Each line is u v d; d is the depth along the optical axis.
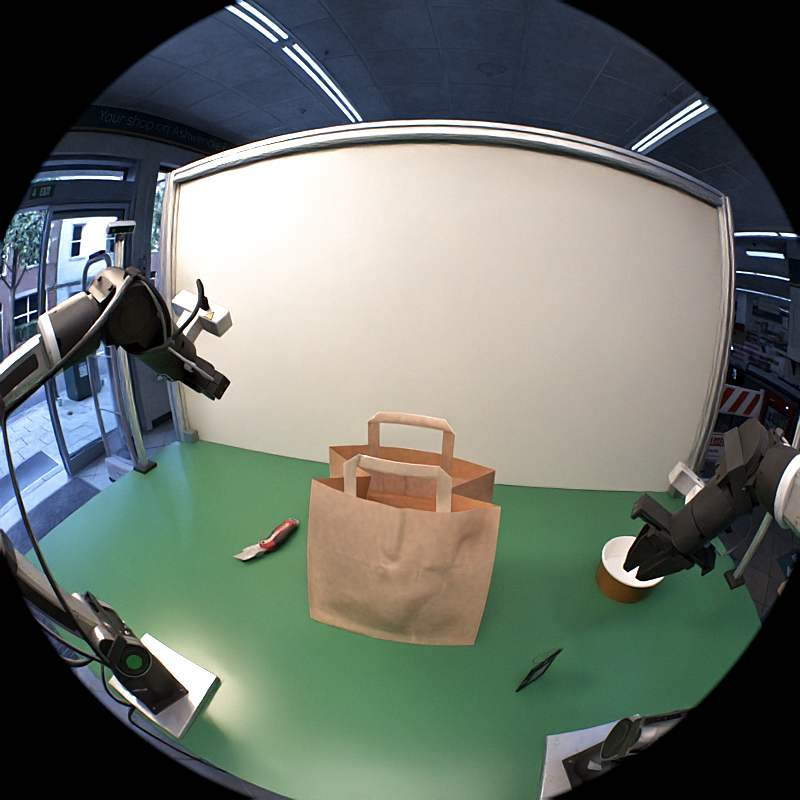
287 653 0.403
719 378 0.642
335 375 0.883
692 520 0.247
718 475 0.223
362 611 0.439
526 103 2.244
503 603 0.516
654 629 0.387
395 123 0.624
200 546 0.594
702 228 0.568
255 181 0.756
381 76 2.023
